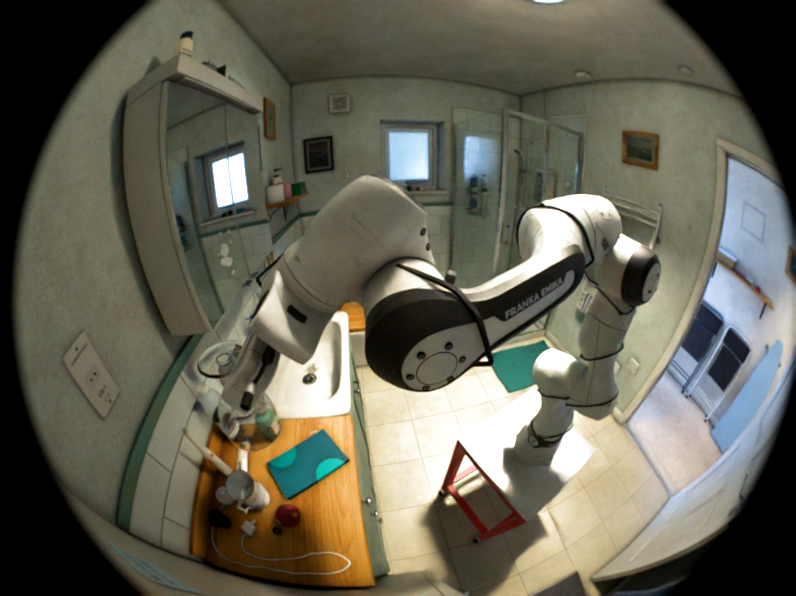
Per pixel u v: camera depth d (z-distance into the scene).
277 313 0.197
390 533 0.895
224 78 0.345
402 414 1.601
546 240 0.233
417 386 0.193
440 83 1.694
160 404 0.340
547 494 0.516
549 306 0.225
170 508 0.219
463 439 0.739
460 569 0.686
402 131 2.044
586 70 0.837
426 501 1.061
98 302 0.201
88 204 0.142
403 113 1.811
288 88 1.424
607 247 0.271
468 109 1.865
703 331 1.076
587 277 0.365
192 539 0.213
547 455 0.588
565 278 0.219
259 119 1.002
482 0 0.464
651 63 0.336
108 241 0.224
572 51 0.682
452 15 0.639
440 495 1.056
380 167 2.038
